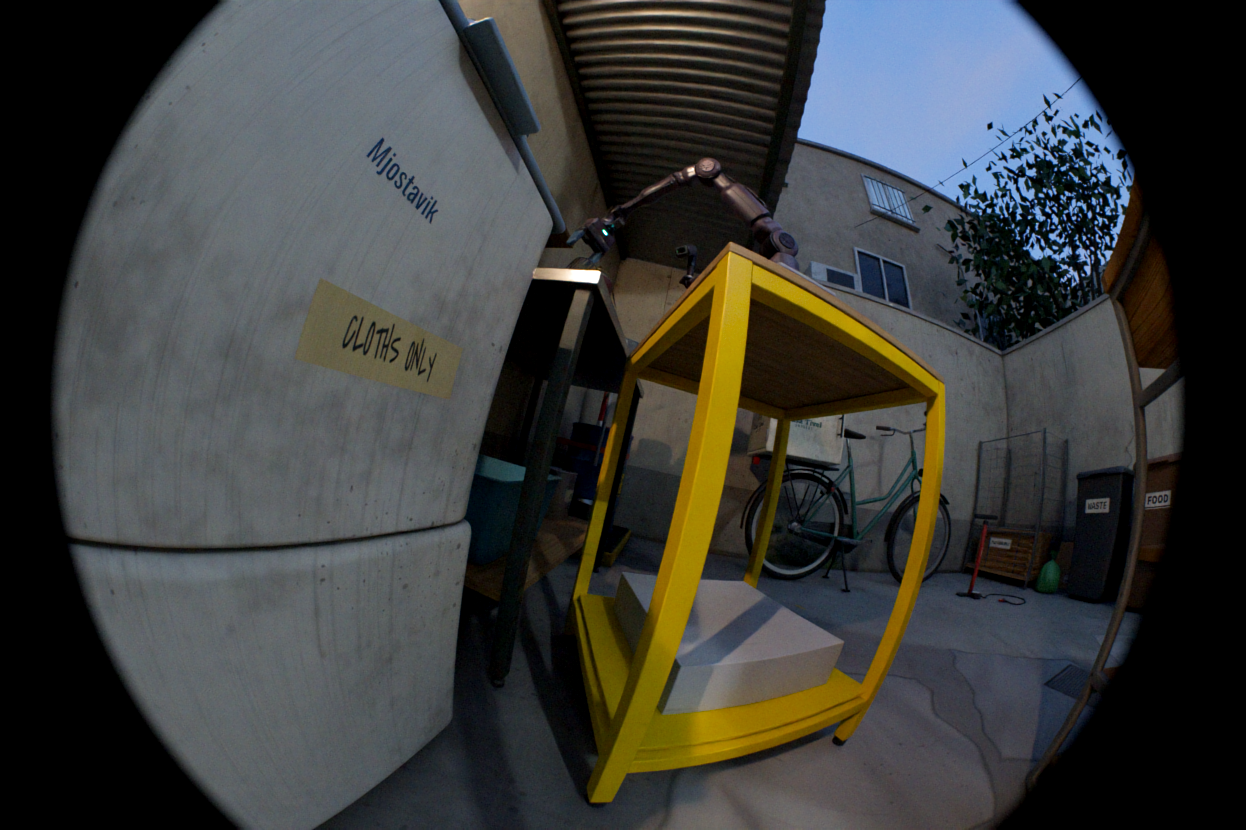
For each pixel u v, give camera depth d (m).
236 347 0.083
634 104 1.175
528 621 0.759
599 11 0.660
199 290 0.054
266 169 0.065
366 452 0.190
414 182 0.169
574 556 1.452
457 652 0.518
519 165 0.279
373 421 0.194
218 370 0.074
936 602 1.013
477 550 0.584
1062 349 0.899
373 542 0.203
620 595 0.666
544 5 0.612
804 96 0.790
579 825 0.171
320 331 0.137
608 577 1.278
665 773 0.294
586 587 0.735
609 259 2.351
